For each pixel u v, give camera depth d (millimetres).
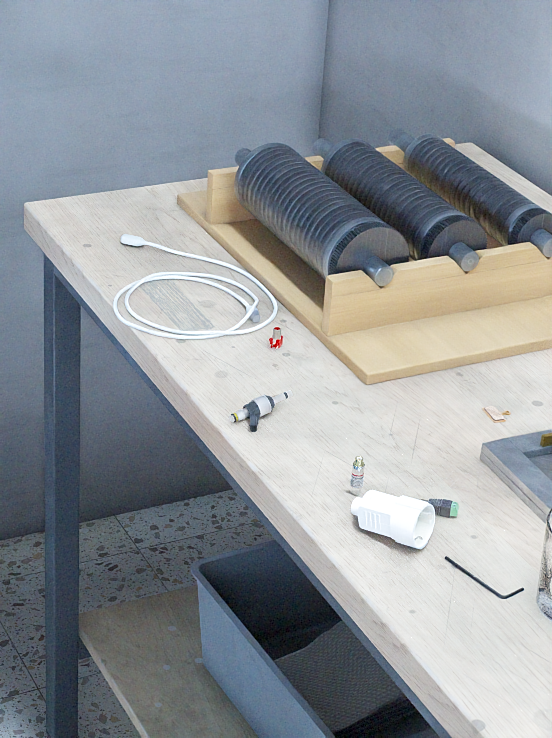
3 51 2695
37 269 2907
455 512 1670
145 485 3231
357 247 1946
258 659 2308
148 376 1957
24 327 2949
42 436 3072
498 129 2525
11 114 2752
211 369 1903
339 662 2475
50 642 2582
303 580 2560
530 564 1614
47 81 2753
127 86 2823
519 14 2427
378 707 2397
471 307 2034
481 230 2018
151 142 2892
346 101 2925
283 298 2044
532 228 2052
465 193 2140
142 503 3248
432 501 1675
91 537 3164
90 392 3075
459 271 2000
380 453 1771
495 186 2118
